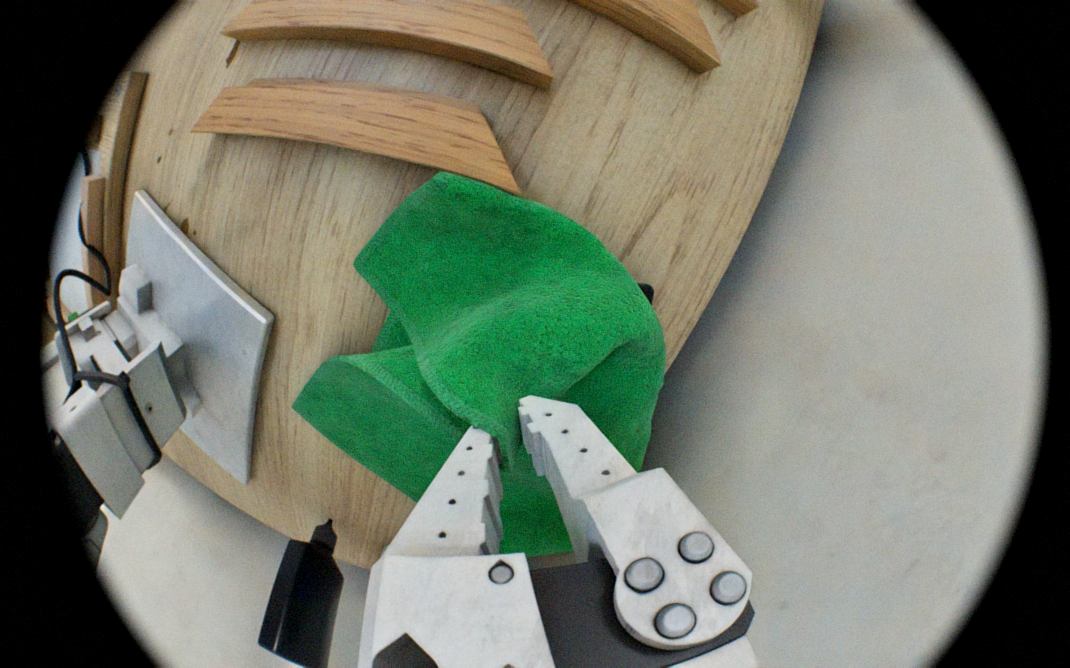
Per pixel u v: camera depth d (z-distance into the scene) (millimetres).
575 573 50
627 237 133
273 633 84
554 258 119
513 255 122
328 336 138
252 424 151
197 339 116
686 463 149
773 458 103
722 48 93
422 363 106
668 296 147
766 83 100
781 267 128
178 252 93
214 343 119
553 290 111
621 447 136
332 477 178
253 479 178
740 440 123
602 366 125
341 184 110
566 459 82
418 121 88
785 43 86
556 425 96
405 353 119
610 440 133
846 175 91
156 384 79
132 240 76
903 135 54
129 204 70
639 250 136
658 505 54
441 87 98
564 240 116
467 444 92
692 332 181
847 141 88
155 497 129
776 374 117
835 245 98
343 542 214
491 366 103
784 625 60
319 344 139
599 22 89
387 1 61
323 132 83
